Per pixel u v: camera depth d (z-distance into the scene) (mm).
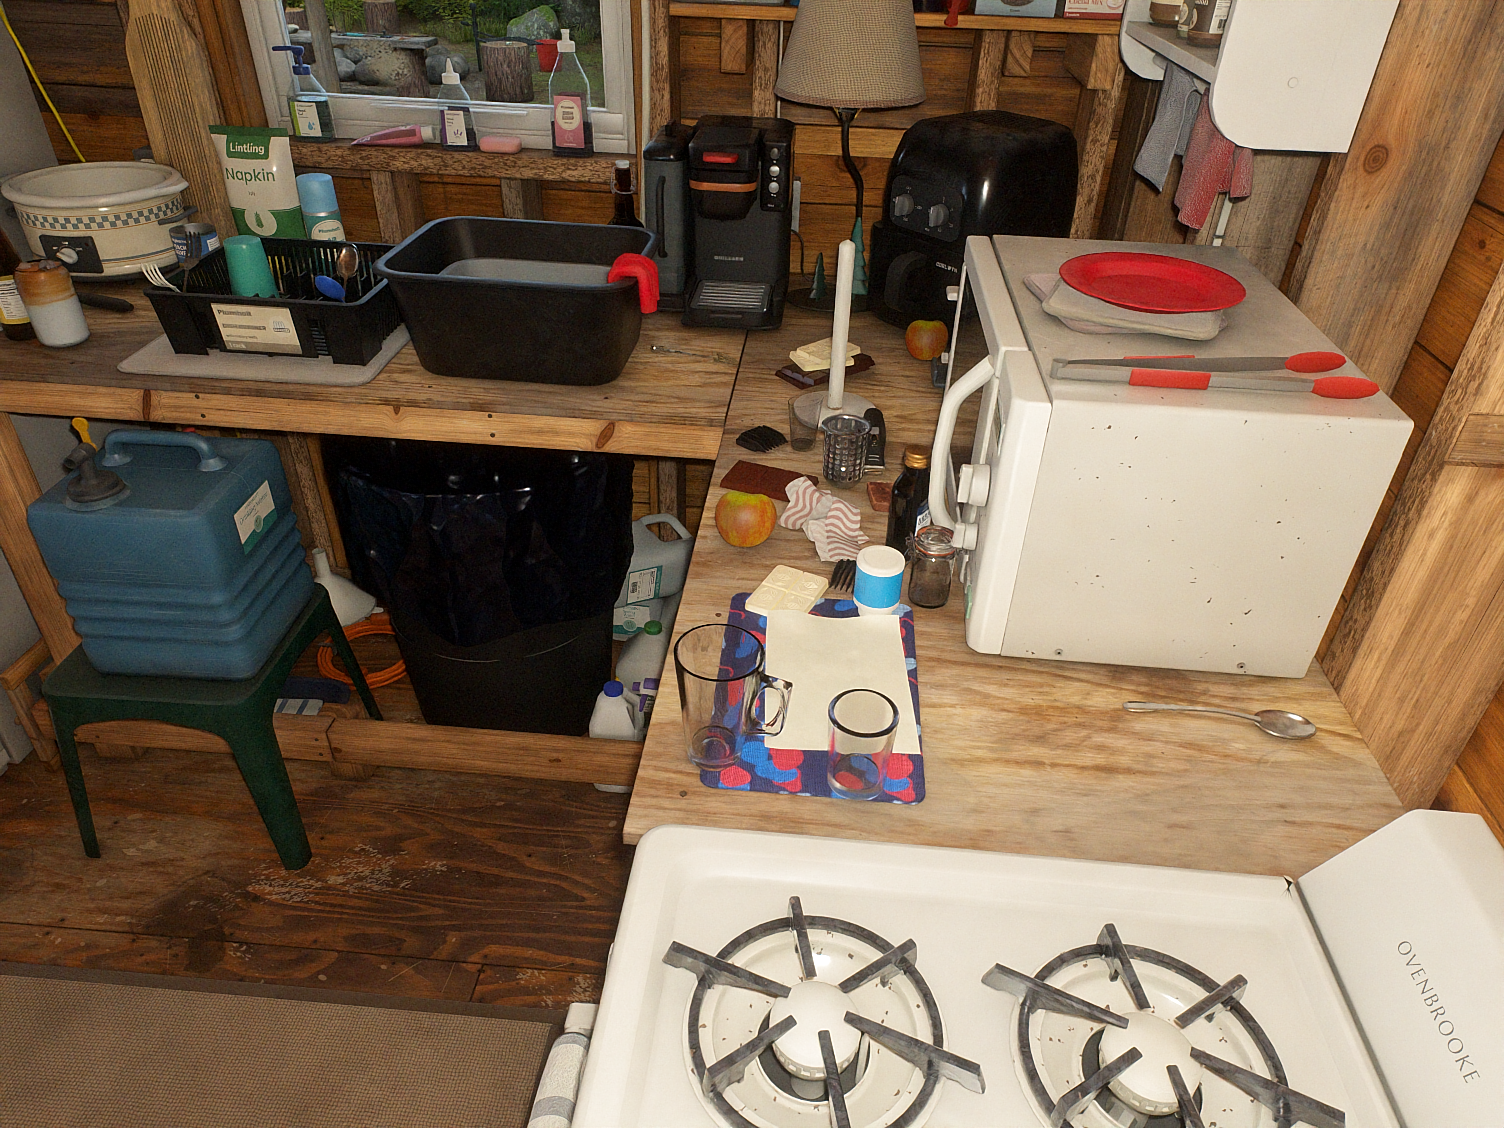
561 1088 850
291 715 2006
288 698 2281
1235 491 936
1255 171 1511
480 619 1845
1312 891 807
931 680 1053
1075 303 1066
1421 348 1214
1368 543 1296
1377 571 1000
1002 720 1006
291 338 1632
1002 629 1047
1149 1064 684
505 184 2068
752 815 894
